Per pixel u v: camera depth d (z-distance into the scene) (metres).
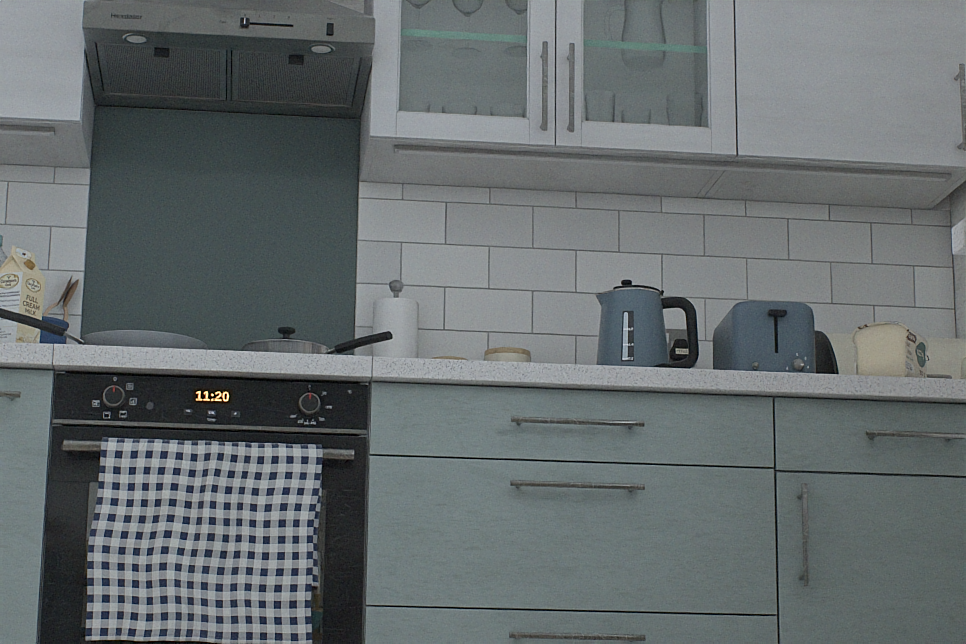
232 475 3.758
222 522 3.727
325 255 4.526
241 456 3.758
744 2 4.445
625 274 4.602
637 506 3.896
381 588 3.797
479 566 3.830
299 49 4.190
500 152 4.342
